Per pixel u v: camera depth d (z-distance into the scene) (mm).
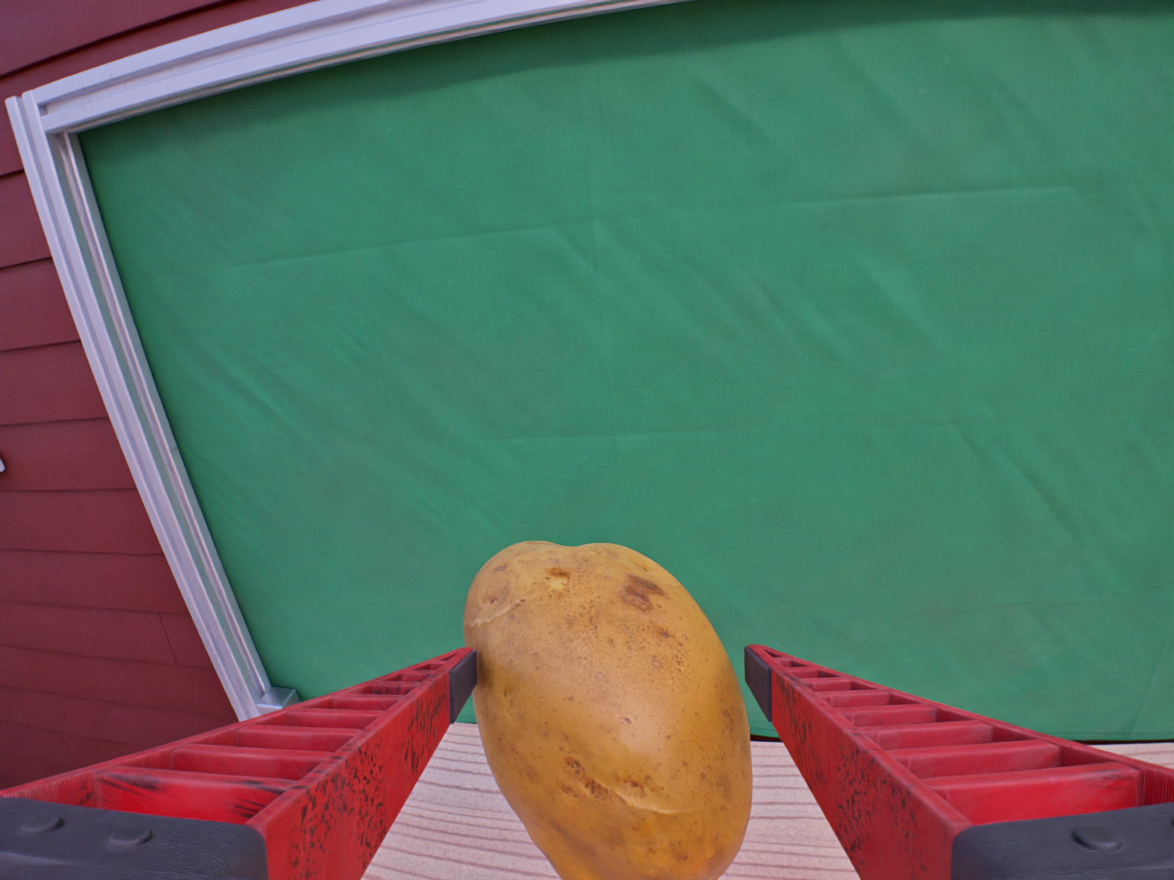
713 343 413
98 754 1113
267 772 95
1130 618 431
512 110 375
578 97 366
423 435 477
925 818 74
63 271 442
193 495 538
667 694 161
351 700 131
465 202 404
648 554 481
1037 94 320
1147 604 423
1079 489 403
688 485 456
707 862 154
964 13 312
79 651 985
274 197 423
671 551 479
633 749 153
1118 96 312
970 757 90
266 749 98
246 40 355
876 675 486
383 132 395
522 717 166
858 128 344
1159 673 442
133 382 481
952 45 319
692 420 436
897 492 424
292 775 95
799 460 431
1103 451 390
